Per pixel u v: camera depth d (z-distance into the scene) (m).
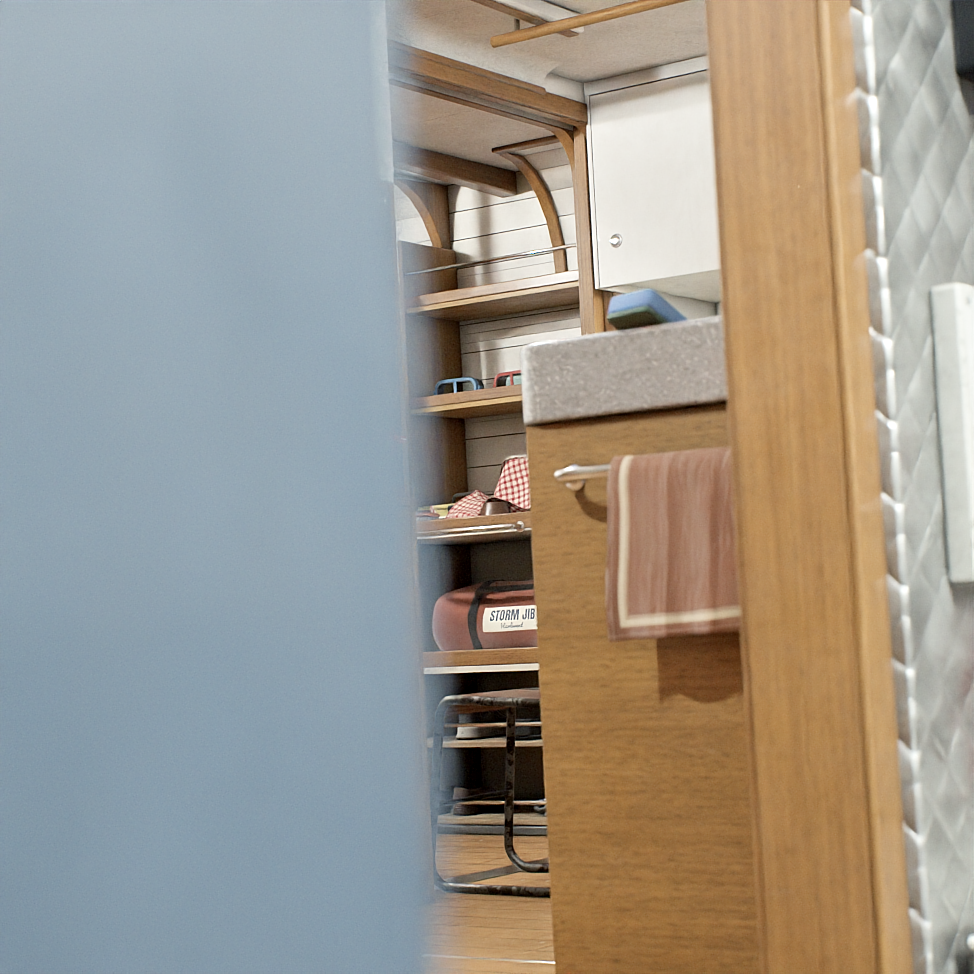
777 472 1.868
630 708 2.561
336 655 0.221
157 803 0.198
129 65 0.203
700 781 2.503
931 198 1.969
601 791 2.582
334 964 0.217
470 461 7.008
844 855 1.822
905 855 1.847
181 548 0.204
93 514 0.195
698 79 5.629
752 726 1.879
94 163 0.198
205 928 0.202
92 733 0.192
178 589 0.203
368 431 0.228
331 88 0.228
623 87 5.764
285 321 0.219
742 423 1.889
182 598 0.203
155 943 0.197
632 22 5.276
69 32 0.197
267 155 0.218
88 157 0.198
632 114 5.744
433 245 7.052
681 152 5.653
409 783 0.229
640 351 2.548
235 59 0.216
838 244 1.844
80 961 0.189
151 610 0.200
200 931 0.202
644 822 2.546
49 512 0.190
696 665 2.510
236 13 0.216
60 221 0.194
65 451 0.193
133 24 0.204
